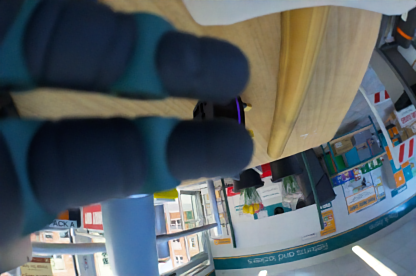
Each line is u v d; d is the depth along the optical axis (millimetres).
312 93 158
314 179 2508
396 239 1888
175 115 162
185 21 78
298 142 302
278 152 238
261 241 922
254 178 1116
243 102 147
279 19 80
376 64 863
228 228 5008
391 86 763
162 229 648
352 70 122
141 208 194
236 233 1013
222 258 4725
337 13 68
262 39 95
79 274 1533
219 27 84
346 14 67
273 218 938
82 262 1673
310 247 3647
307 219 836
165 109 151
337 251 3195
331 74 129
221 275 4528
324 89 152
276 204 3836
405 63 592
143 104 138
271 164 1111
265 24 84
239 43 97
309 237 3779
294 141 292
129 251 175
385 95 1009
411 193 2296
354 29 77
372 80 1221
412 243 1187
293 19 51
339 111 205
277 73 127
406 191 2446
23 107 91
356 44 91
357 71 123
